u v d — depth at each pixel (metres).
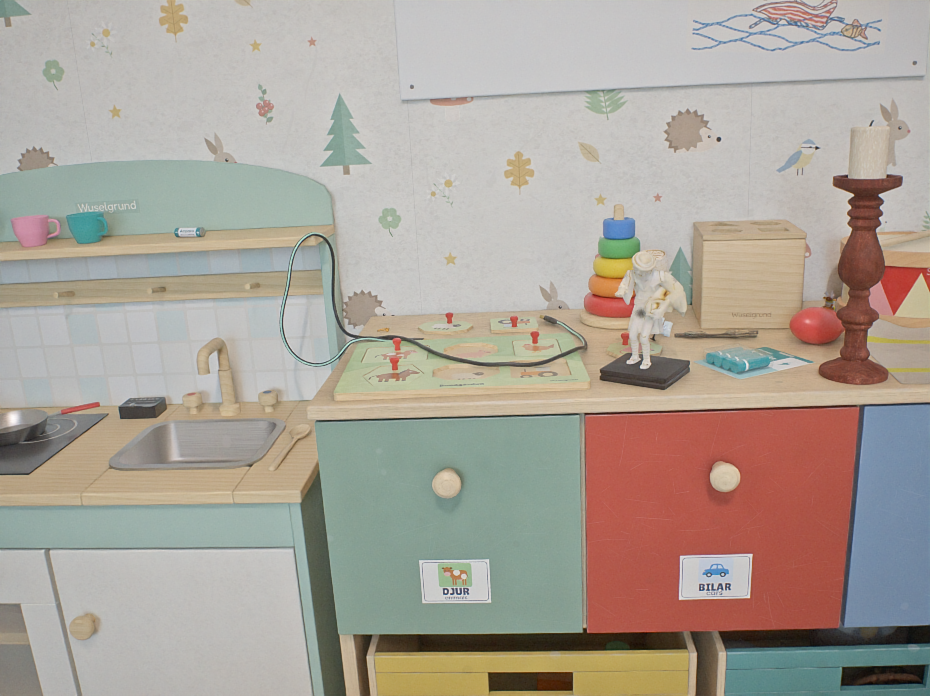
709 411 0.933
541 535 0.987
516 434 0.953
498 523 0.986
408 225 1.346
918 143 1.260
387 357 1.102
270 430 1.311
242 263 1.350
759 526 0.966
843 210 1.296
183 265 1.357
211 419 1.332
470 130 1.298
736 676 1.047
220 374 1.343
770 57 1.229
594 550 0.988
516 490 0.973
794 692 1.049
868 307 0.929
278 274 1.339
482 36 1.247
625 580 0.997
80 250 1.237
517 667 1.063
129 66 1.303
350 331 1.402
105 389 1.428
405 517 0.991
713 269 1.163
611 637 1.477
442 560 1.004
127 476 1.137
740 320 1.176
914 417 0.918
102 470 1.162
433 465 0.970
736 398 0.921
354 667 1.076
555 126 1.289
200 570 1.123
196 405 1.365
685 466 0.951
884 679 1.183
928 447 0.927
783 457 0.941
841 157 1.274
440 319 1.328
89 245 1.254
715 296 1.173
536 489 0.971
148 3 1.274
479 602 1.017
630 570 0.993
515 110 1.286
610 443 0.949
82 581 1.141
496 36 1.246
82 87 1.316
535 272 1.354
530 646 1.484
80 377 1.424
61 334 1.404
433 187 1.327
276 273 1.339
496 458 0.963
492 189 1.322
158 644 1.161
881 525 0.957
